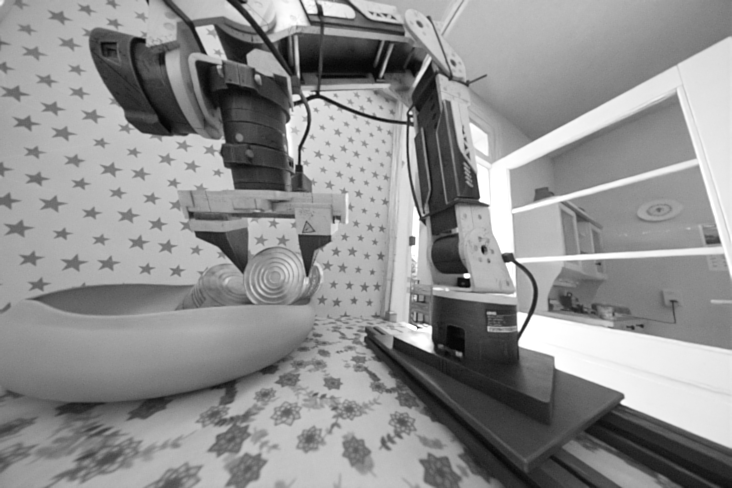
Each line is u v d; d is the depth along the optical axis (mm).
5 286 267
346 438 119
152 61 110
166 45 109
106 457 91
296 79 148
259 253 208
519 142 1893
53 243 293
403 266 983
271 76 136
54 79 314
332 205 172
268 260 207
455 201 185
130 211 338
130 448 97
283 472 94
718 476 95
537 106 1663
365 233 551
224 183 410
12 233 276
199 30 425
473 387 136
